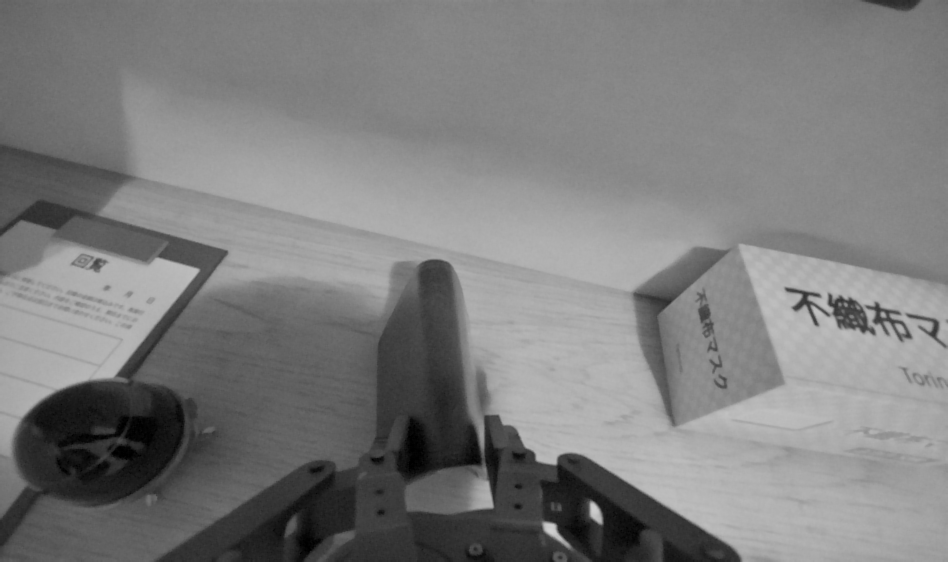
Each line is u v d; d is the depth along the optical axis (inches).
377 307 11.44
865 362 7.87
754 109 7.52
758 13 6.27
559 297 12.56
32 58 9.75
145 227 11.89
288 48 8.28
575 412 10.45
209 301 10.80
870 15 6.01
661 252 11.30
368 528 3.34
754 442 10.64
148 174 12.82
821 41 6.41
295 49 8.27
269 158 11.13
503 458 5.09
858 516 9.86
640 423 10.52
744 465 10.23
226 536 3.47
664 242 10.94
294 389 9.78
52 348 9.36
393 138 9.73
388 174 10.78
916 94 6.77
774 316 8.24
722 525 9.32
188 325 10.33
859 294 8.98
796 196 8.93
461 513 4.01
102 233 11.23
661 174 9.13
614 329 12.14
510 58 7.60
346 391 9.93
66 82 10.20
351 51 8.08
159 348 9.88
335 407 9.67
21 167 12.53
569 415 10.38
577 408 10.52
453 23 7.27
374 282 11.92
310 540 4.47
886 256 9.86
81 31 8.85
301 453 8.98
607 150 8.87
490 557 2.90
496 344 11.29
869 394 7.43
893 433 8.78
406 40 7.69
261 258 11.84
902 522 9.91
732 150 8.30
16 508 7.56
